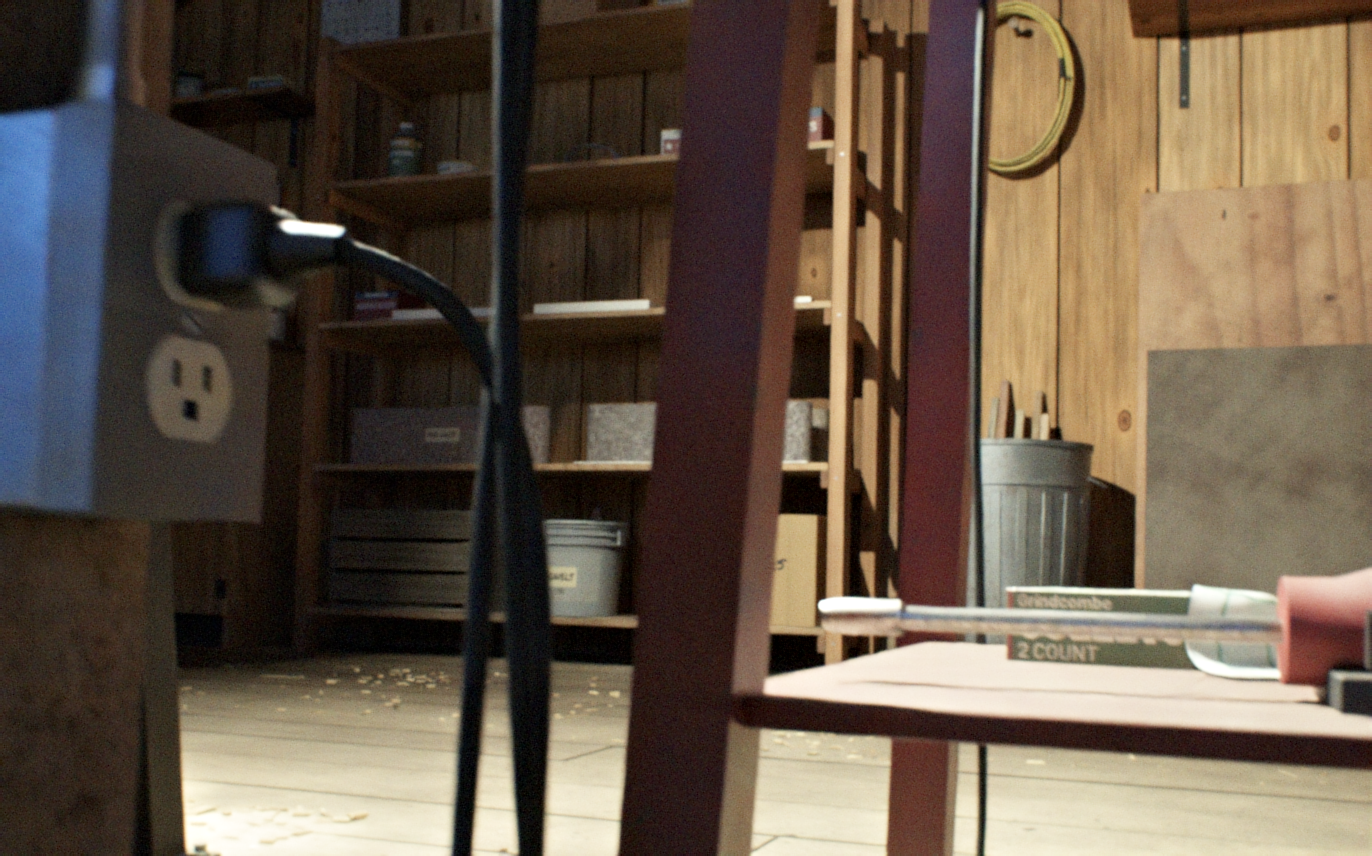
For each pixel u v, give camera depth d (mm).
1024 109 3520
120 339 381
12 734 407
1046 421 3379
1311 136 3281
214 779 1610
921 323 948
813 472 3318
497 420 366
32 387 381
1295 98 3299
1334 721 488
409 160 3839
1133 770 1868
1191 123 3377
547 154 3985
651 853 508
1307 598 547
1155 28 3375
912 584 946
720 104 534
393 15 4200
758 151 526
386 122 4083
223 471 420
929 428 944
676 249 533
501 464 364
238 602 3793
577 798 1542
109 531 442
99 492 374
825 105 3705
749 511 514
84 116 382
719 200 529
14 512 384
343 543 3685
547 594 399
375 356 3959
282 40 4338
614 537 3546
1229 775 1843
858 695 542
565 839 1317
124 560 448
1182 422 3220
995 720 491
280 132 4316
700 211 531
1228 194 3316
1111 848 1336
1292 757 457
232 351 424
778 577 3263
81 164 381
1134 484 3365
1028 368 3472
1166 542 3167
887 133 3640
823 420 3466
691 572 516
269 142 4328
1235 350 3218
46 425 379
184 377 403
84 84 414
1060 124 3434
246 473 430
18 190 388
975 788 1688
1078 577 3097
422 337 3843
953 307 941
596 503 3856
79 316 378
